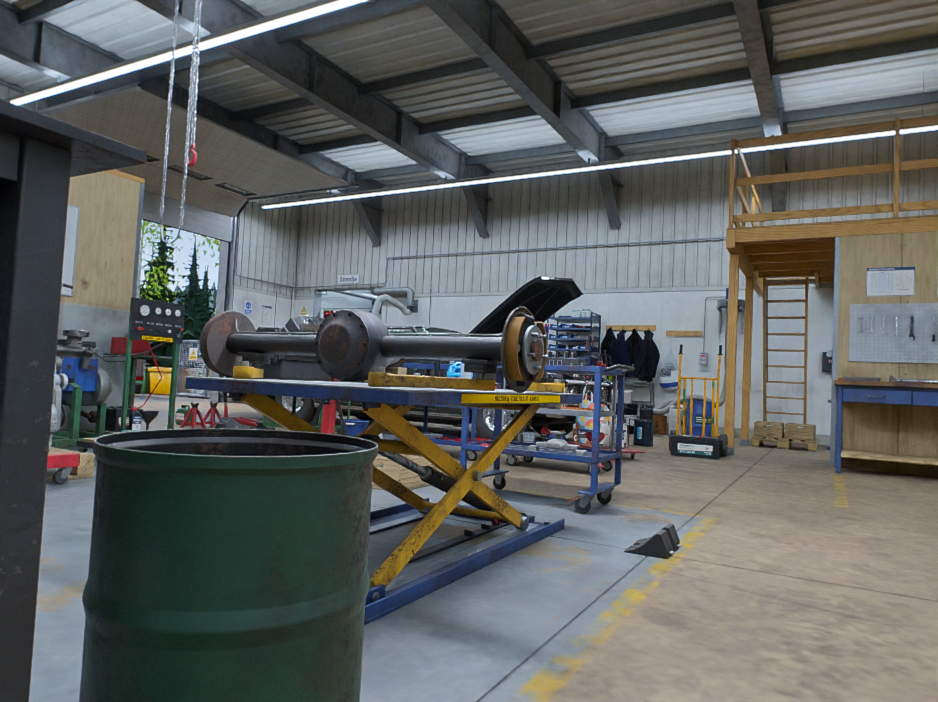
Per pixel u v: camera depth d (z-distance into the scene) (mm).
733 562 2754
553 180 12727
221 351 2697
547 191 12755
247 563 765
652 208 11757
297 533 796
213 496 758
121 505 778
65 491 3550
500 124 10959
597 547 2896
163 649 749
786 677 1647
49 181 566
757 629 1976
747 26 6616
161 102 9054
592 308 12162
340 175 13486
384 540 2830
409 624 1875
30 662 561
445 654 1682
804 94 9283
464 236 13600
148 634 748
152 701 747
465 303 13486
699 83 8920
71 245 5887
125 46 8931
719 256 11142
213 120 10707
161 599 752
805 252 8347
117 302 6291
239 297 14306
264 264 14939
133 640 756
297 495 796
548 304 8574
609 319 11992
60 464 3717
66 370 5354
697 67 8710
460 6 6896
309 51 8726
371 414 2059
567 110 9703
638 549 2805
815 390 10309
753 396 10737
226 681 754
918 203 6736
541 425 8267
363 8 7589
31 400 557
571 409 5406
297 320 4398
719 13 7245
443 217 13902
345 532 856
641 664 1681
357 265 14936
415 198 14284
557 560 2646
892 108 9250
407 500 3207
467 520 3324
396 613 1958
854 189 10241
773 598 2289
